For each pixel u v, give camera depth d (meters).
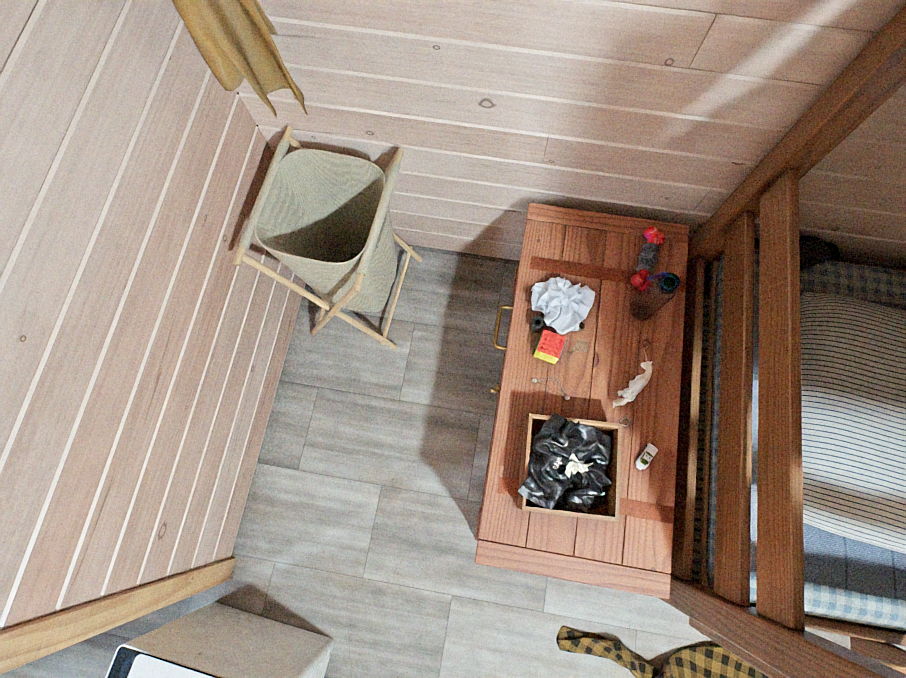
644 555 1.182
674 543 1.339
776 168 1.085
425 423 1.770
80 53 0.816
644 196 1.402
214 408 1.402
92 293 0.918
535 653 1.570
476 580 1.629
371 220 1.595
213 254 1.286
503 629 1.590
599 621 1.593
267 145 1.462
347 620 1.602
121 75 0.904
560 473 1.129
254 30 1.021
